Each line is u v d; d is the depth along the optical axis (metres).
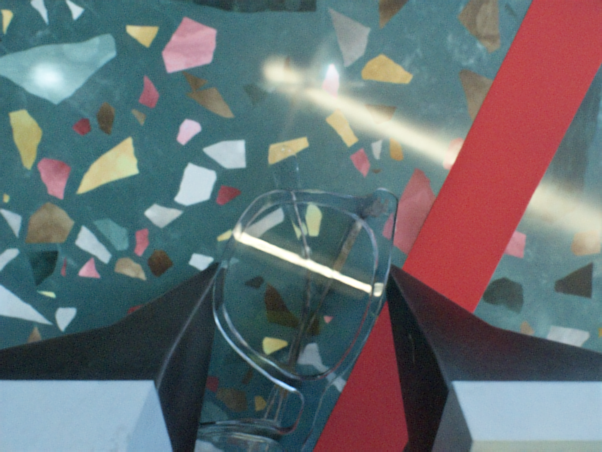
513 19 0.130
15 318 0.140
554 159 0.134
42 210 0.136
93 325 0.141
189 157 0.135
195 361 0.100
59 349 0.082
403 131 0.134
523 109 0.132
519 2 0.129
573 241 0.137
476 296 0.139
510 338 0.089
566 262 0.138
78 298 0.140
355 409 0.143
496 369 0.079
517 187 0.135
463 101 0.133
